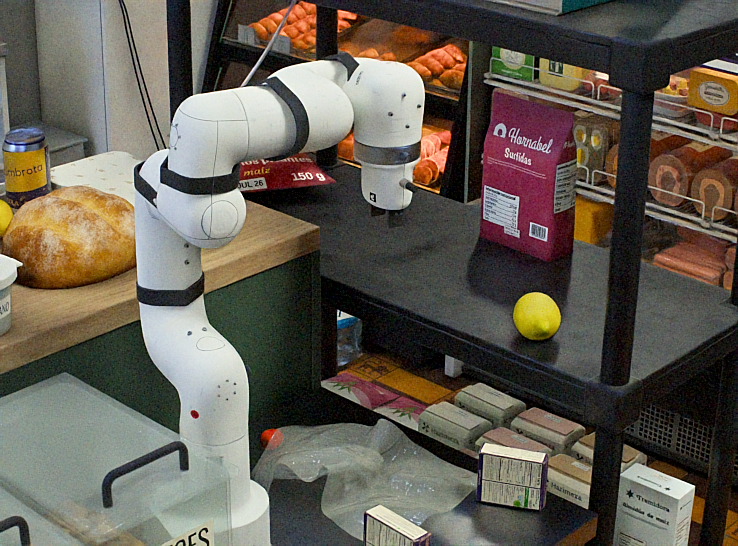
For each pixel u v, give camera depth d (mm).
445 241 2263
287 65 4304
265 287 2030
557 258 2206
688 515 2165
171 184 1552
